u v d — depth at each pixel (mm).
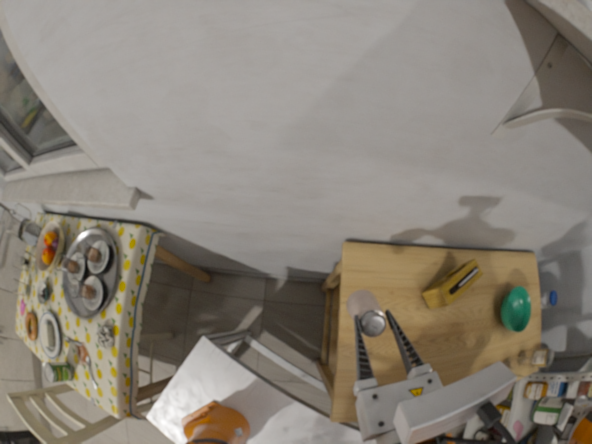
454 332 504
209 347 589
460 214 439
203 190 448
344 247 603
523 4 56
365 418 170
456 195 374
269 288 1289
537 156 223
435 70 171
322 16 143
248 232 656
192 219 601
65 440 205
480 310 523
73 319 487
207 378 550
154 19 131
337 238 640
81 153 371
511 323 485
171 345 1134
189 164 366
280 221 564
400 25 137
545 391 412
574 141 155
